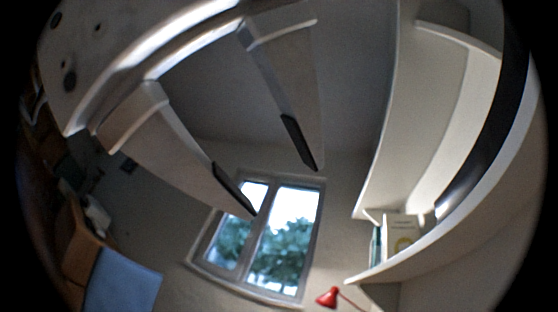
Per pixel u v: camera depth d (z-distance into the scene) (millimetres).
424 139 441
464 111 276
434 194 426
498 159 56
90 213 807
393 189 639
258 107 1621
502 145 55
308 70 61
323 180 1490
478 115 212
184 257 976
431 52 268
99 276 209
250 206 77
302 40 55
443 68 276
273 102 1539
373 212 757
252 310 688
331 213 1185
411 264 227
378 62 1016
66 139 1336
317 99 68
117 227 1124
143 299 369
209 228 1261
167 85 1725
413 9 216
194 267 905
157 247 1019
